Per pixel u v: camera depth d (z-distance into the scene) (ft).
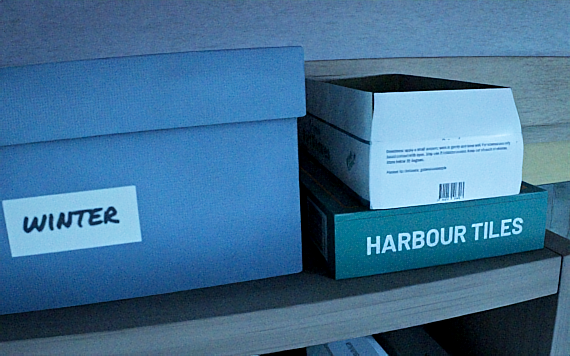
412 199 1.146
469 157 1.148
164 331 0.997
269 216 1.158
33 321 1.003
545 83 2.197
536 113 2.217
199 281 1.141
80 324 0.994
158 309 1.055
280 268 1.192
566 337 1.274
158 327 0.992
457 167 1.147
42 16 1.684
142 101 1.012
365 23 1.974
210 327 1.018
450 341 1.785
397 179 1.128
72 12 1.708
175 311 1.046
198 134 1.074
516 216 1.221
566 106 2.253
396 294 1.108
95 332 0.965
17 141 0.954
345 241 1.144
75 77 0.964
